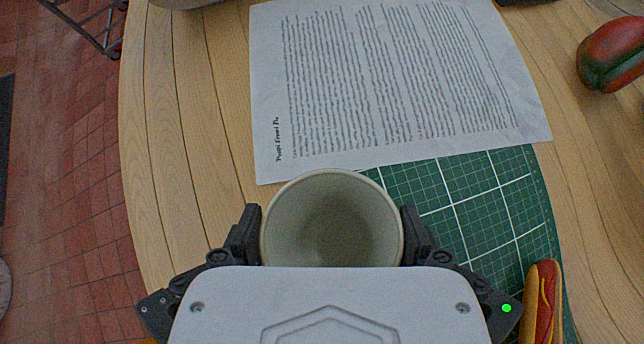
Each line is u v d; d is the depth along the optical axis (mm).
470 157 261
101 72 1430
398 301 90
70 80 1455
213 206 265
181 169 276
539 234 239
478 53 291
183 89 298
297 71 293
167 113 292
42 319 1074
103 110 1352
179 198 269
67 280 1121
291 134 276
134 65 314
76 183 1255
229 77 297
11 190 1277
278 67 296
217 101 291
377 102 280
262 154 273
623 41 216
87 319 1068
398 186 258
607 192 243
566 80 281
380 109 277
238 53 304
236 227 147
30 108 1429
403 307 88
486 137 264
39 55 1555
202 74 301
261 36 307
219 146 279
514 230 242
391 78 286
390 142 267
